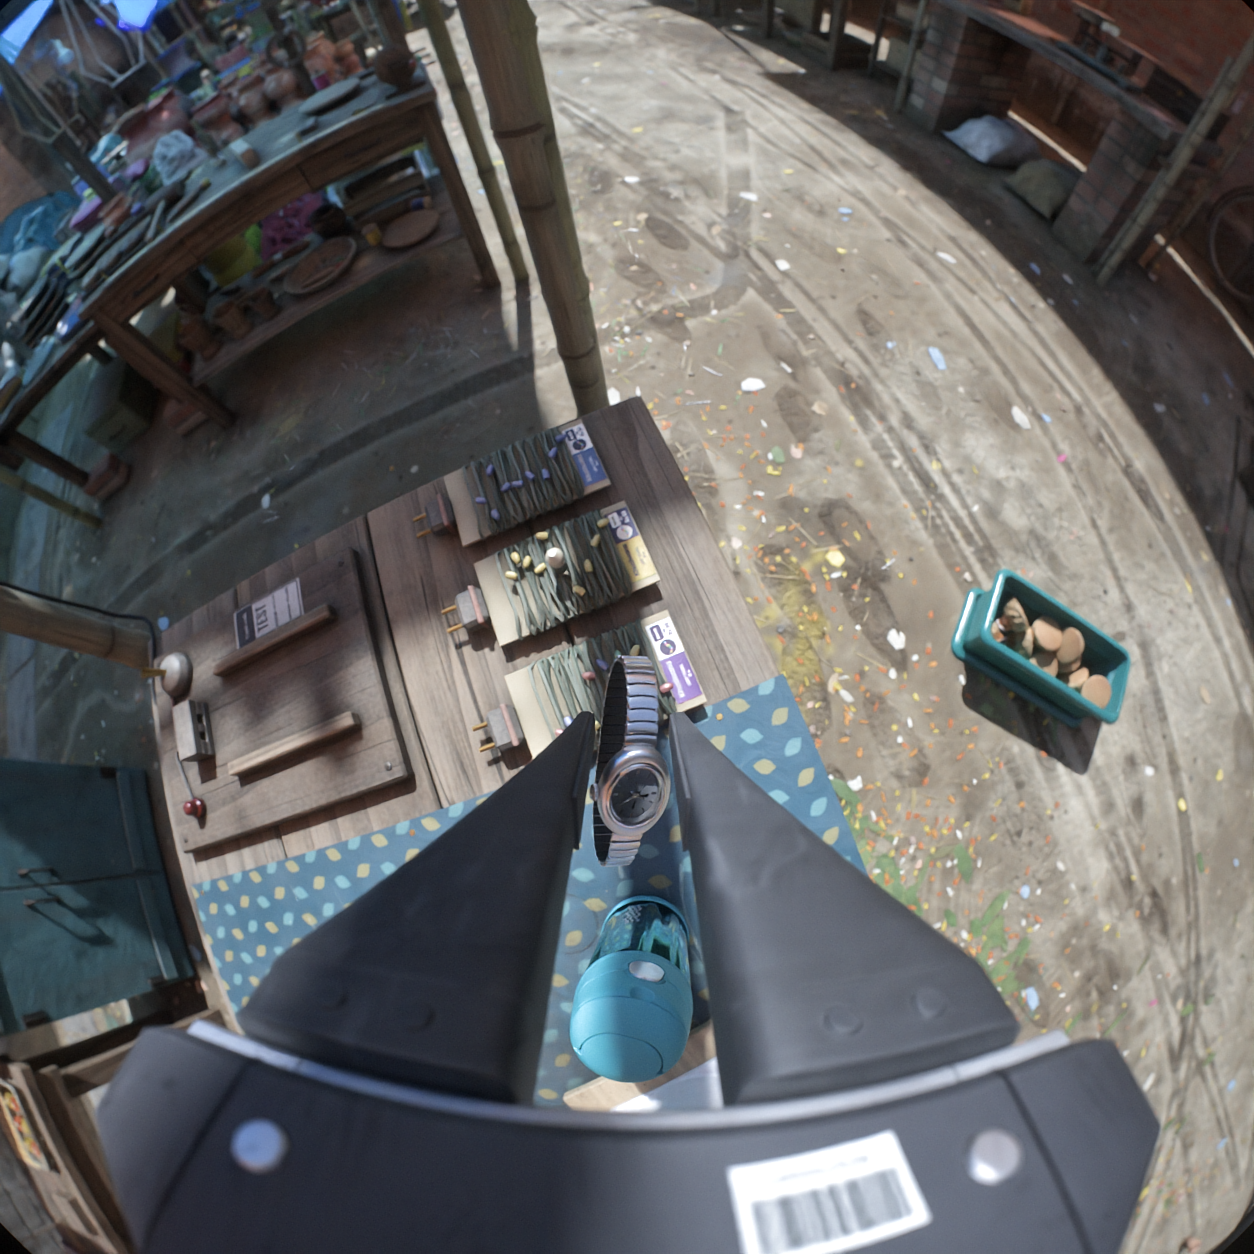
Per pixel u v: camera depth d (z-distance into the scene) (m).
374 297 1.744
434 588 0.477
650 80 2.159
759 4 2.735
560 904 0.086
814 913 0.068
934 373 1.419
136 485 1.667
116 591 1.531
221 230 0.989
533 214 0.428
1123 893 0.955
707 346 1.503
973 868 1.052
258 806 0.419
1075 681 1.061
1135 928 0.917
